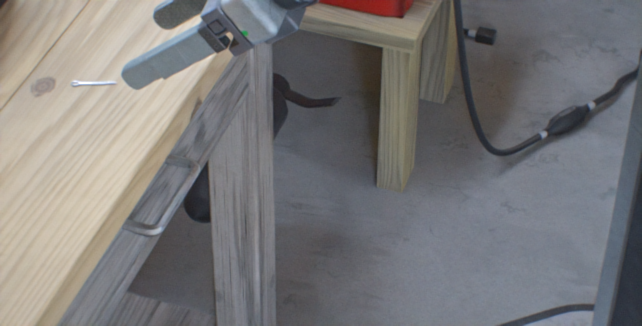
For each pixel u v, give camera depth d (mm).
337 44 2841
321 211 2497
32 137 1310
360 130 2654
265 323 1915
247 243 1801
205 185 2096
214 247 1825
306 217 2486
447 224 2477
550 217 2492
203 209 2089
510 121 2676
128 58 1396
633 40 2860
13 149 1298
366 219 2484
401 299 2350
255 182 1734
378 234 2458
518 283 2378
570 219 2489
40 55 1398
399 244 2441
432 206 2509
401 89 2391
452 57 2691
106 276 1363
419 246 2438
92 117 1331
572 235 2460
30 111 1337
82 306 1325
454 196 2528
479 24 2893
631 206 1623
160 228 1367
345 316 2322
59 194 1256
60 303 1188
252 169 1719
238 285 1854
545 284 2377
